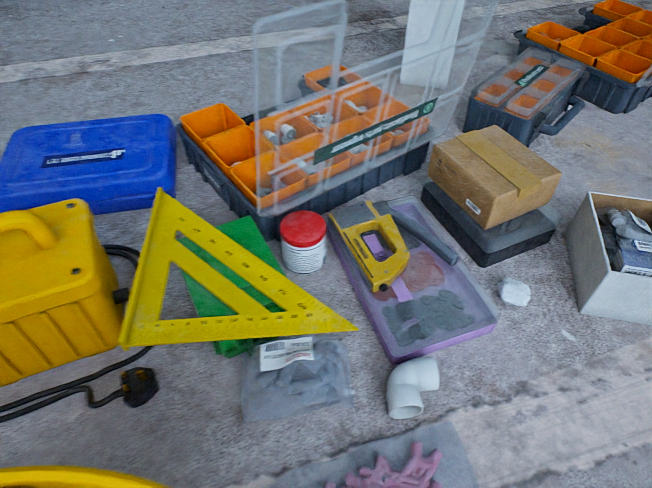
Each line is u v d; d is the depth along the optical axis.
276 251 0.853
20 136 0.965
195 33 1.507
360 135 0.754
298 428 0.630
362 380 0.679
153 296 0.634
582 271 0.777
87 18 1.584
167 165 0.909
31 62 1.359
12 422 0.633
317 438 0.621
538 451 0.612
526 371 0.691
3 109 1.182
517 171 0.785
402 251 0.754
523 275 0.818
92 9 1.639
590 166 1.036
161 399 0.657
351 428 0.631
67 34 1.494
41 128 0.986
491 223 0.782
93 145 0.945
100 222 0.902
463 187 0.803
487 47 1.450
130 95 1.234
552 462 0.603
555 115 1.134
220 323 0.604
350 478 0.571
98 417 0.639
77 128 0.986
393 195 0.963
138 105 1.199
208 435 0.623
